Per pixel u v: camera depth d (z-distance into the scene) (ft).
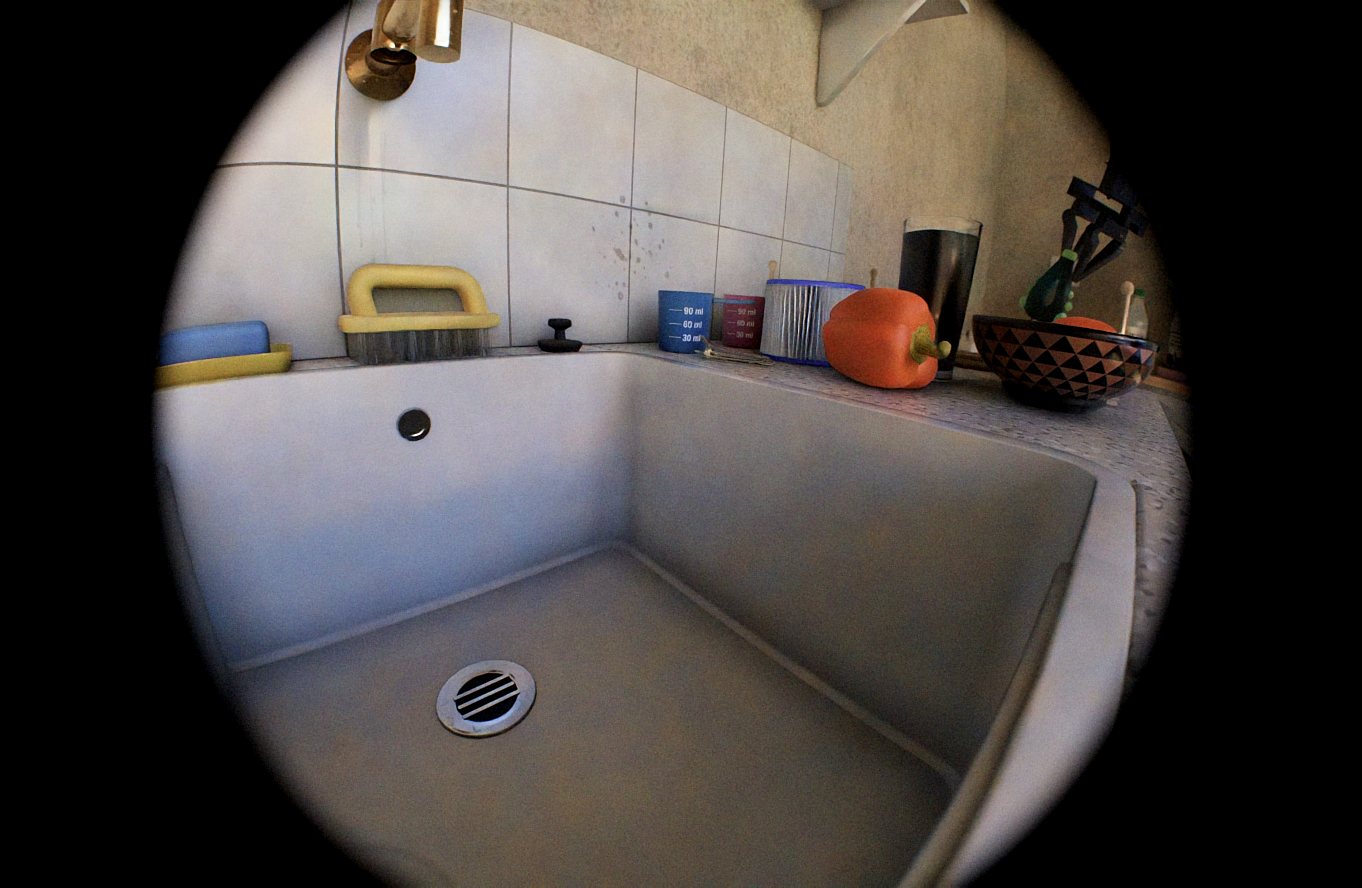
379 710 0.893
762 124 2.057
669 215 1.836
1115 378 0.894
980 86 3.888
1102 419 1.019
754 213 2.162
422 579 1.203
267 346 0.938
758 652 1.159
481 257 1.396
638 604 1.318
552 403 1.348
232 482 0.858
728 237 2.085
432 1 0.621
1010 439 0.725
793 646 1.109
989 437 0.729
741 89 1.955
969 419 0.907
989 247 4.919
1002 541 0.728
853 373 1.180
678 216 1.867
